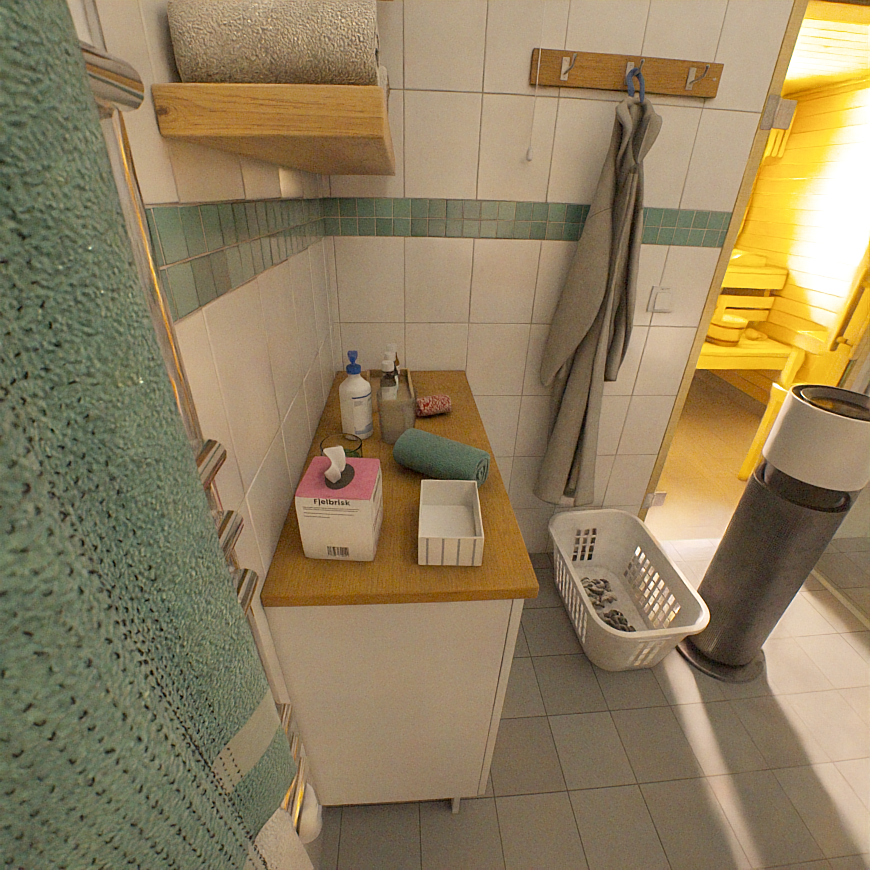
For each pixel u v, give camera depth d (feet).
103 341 0.491
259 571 2.065
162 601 0.628
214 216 1.586
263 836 1.111
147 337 0.554
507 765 3.850
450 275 4.267
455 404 3.950
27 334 0.423
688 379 4.992
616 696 4.421
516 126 3.672
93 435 0.502
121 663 0.411
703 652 4.697
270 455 2.278
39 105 0.388
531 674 4.630
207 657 0.738
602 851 3.307
